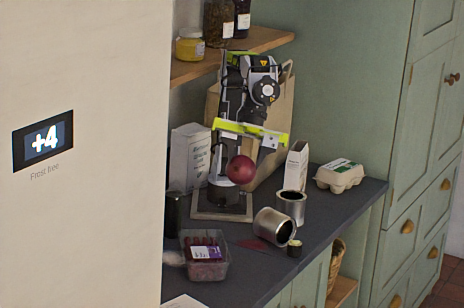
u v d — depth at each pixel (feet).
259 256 7.202
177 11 8.306
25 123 3.357
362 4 8.581
